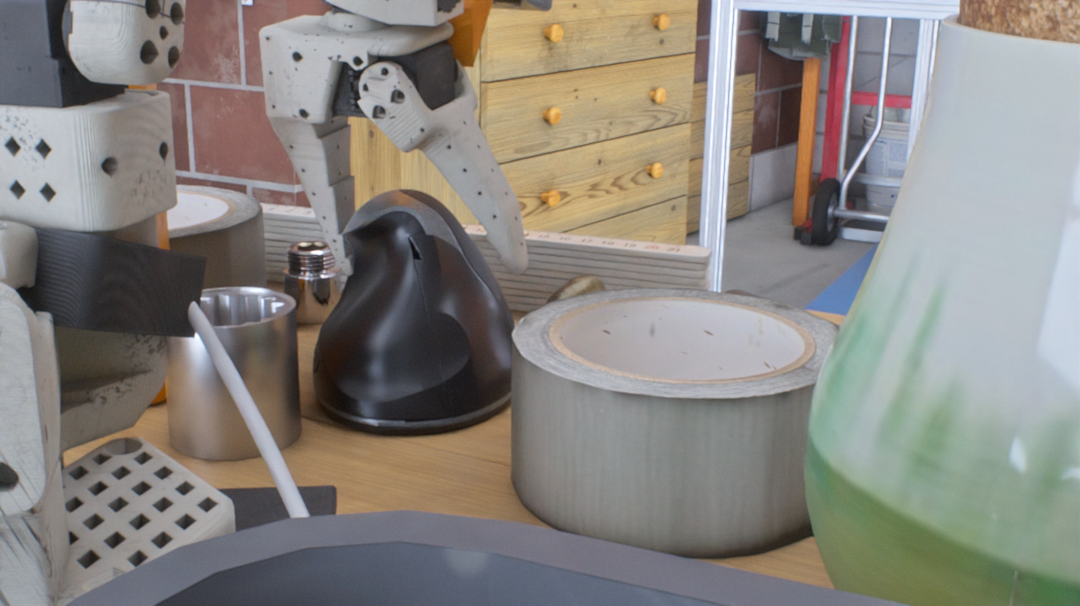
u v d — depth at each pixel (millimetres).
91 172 283
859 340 269
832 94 3922
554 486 365
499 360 454
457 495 389
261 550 150
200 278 329
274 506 322
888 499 251
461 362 440
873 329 264
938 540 242
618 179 2772
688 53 2909
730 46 1826
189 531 275
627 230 2842
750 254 3660
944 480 240
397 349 435
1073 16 224
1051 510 228
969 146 243
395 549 153
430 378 435
